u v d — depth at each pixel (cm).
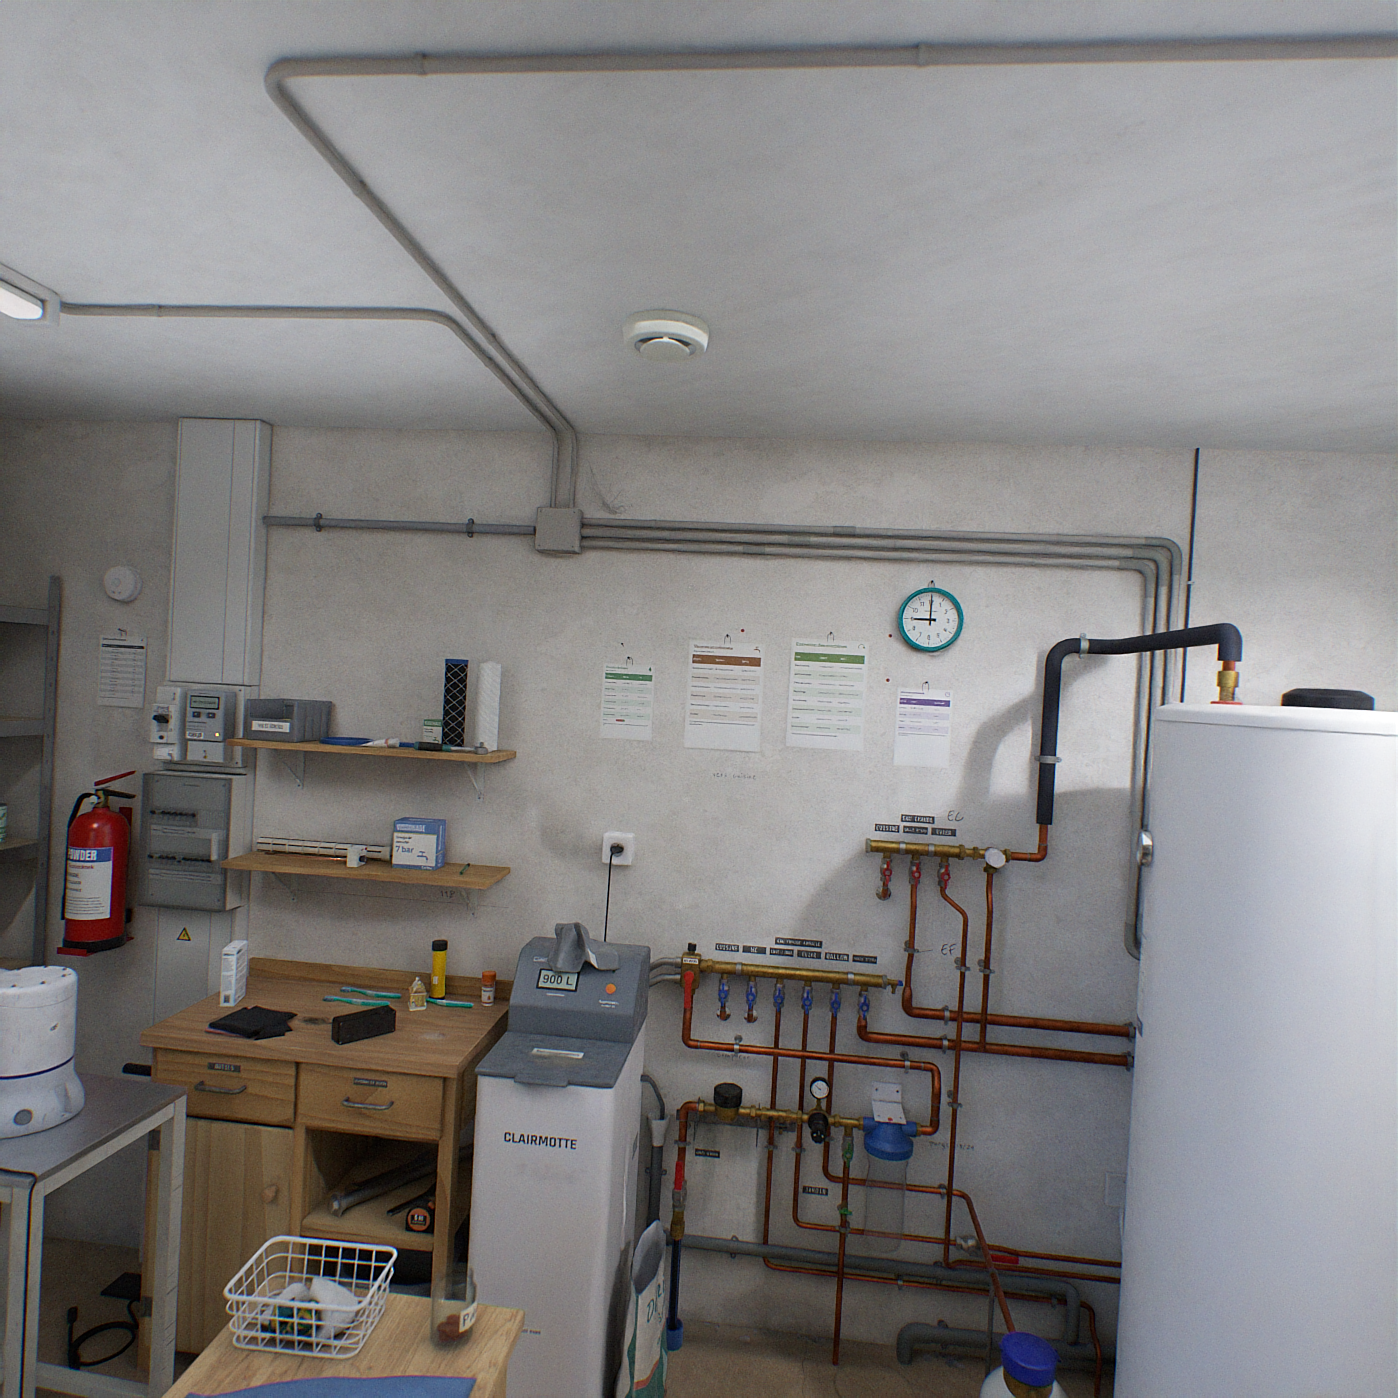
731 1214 248.6
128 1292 247.0
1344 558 231.0
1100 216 125.8
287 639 261.0
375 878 237.8
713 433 244.8
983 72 98.2
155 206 137.5
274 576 261.3
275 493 261.1
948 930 242.0
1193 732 156.5
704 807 248.7
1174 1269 154.7
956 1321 242.5
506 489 253.9
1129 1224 169.3
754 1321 248.2
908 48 94.4
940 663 241.7
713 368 194.6
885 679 243.3
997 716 240.3
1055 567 238.5
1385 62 93.5
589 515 251.5
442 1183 213.5
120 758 266.8
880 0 88.8
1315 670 231.9
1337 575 231.2
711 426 238.3
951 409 213.5
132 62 104.3
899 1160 228.6
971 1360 240.4
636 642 250.3
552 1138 200.3
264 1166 216.4
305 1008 238.6
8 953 271.0
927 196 123.2
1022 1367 171.8
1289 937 141.9
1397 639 229.8
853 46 95.4
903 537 242.5
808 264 144.7
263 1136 216.4
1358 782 137.5
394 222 137.0
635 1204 240.3
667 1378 228.5
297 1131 217.3
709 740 247.9
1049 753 233.6
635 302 162.8
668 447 249.0
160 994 258.9
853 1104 245.0
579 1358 200.1
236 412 249.8
